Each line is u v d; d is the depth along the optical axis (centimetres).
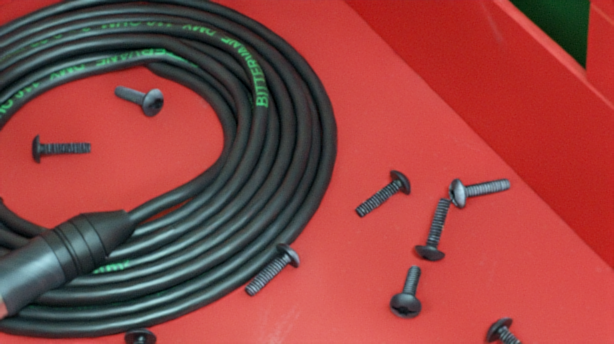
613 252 53.5
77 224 54.3
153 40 62.4
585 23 57.5
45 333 53.7
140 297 54.5
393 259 55.3
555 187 55.3
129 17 63.8
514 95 55.1
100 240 54.2
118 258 54.7
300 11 64.9
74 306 54.5
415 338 52.8
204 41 62.4
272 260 55.3
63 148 59.7
